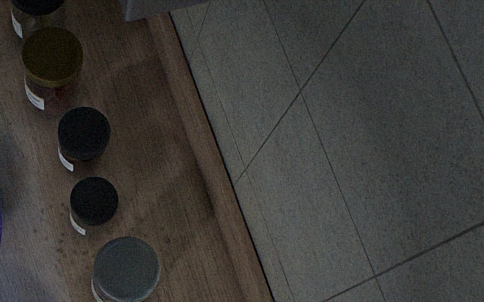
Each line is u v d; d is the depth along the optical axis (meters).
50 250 0.938
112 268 0.814
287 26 0.641
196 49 0.902
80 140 0.884
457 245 0.482
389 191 0.548
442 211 0.489
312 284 0.741
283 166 0.733
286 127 0.700
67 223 0.948
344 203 0.625
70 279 0.928
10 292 0.922
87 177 0.872
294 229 0.749
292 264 0.780
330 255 0.680
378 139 0.543
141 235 0.946
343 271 0.662
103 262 0.816
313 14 0.589
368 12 0.511
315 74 0.613
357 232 0.615
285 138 0.710
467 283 0.483
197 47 0.896
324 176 0.648
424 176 0.498
